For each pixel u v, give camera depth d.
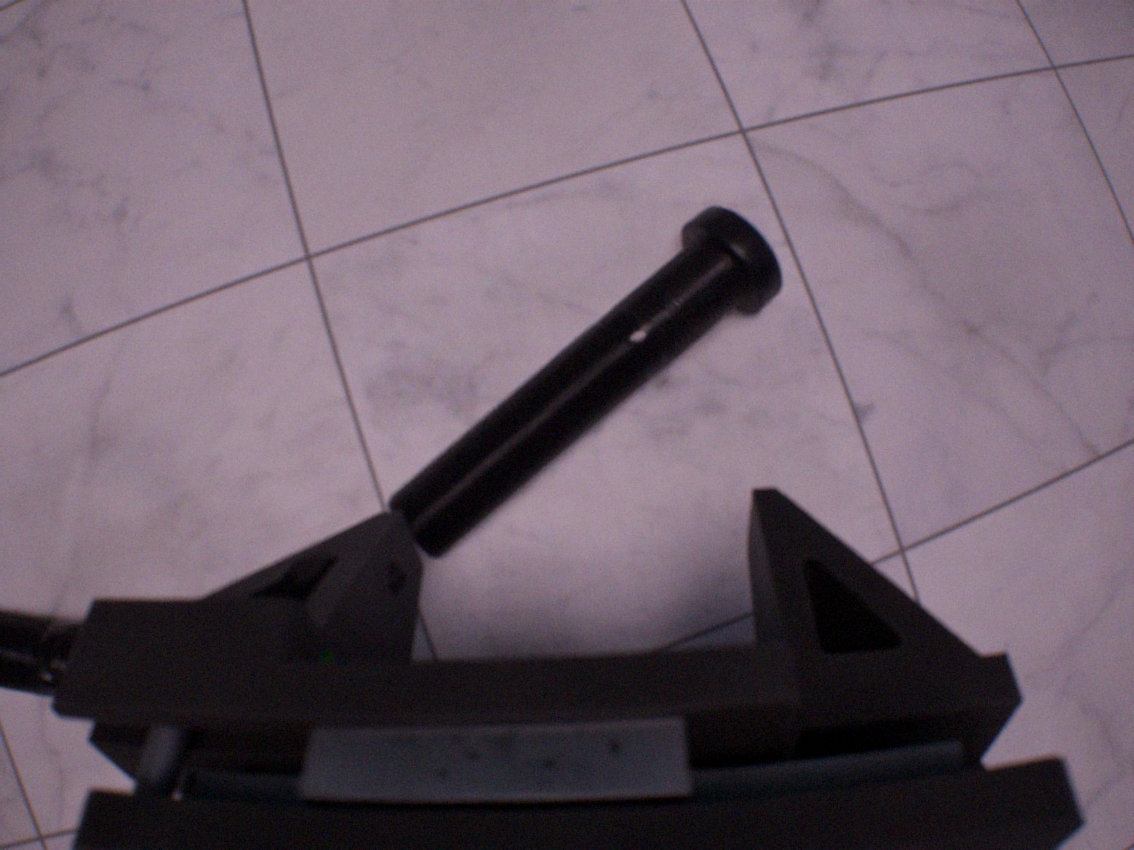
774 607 0.117
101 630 0.090
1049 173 0.199
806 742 0.102
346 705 0.081
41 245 0.171
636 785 0.074
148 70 0.179
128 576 0.164
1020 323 0.191
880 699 0.101
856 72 0.196
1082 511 0.187
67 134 0.175
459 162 0.183
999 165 0.197
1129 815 0.178
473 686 0.082
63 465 0.165
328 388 0.173
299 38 0.183
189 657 0.086
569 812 0.071
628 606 0.174
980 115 0.199
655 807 0.070
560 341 0.180
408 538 0.140
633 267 0.183
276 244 0.176
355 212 0.179
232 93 0.180
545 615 0.172
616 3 0.192
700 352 0.182
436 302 0.178
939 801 0.067
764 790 0.078
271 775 0.083
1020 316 0.192
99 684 0.084
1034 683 0.180
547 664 0.083
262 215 0.177
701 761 0.087
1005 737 0.178
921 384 0.187
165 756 0.082
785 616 0.113
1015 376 0.189
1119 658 0.183
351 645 0.107
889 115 0.195
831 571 0.118
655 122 0.188
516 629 0.171
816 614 0.128
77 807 0.156
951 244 0.192
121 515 0.165
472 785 0.076
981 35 0.203
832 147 0.192
